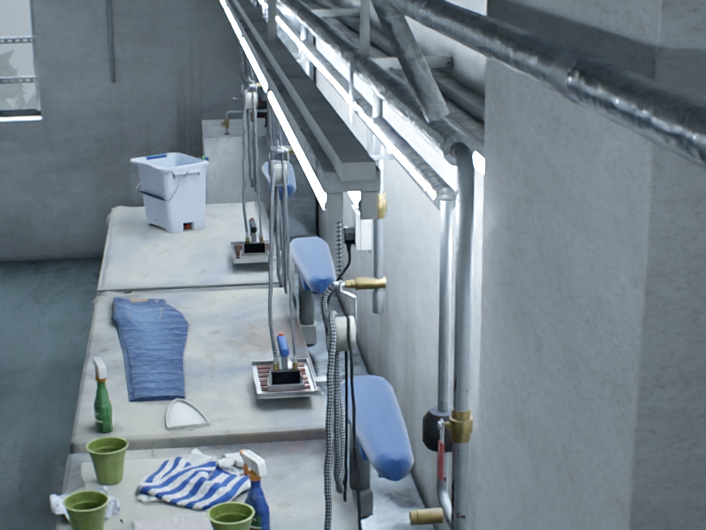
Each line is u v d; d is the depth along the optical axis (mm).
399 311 4476
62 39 8519
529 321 1617
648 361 1228
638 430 1249
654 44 1142
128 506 3461
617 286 1277
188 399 4200
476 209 3222
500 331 1771
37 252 8917
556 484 1527
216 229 6338
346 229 2938
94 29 8528
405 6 1700
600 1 1282
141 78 8665
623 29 1220
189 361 4543
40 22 8467
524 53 1135
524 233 1621
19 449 5860
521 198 1627
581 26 1348
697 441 1261
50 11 8455
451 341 3609
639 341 1223
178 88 8718
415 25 3916
